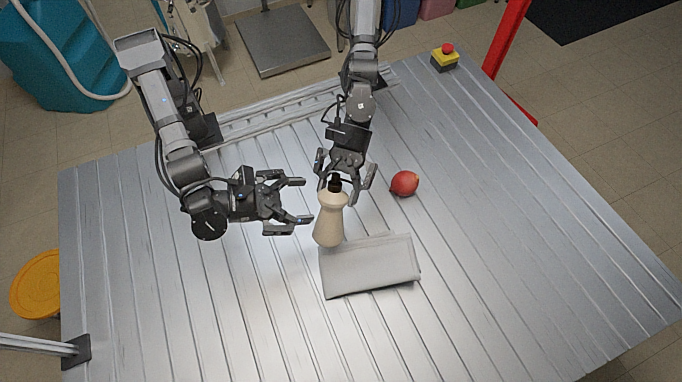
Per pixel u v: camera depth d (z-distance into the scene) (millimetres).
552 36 2442
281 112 1141
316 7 2680
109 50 2142
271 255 894
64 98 2057
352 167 725
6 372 1441
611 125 2035
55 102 2098
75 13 1869
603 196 1800
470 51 2387
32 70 1878
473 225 924
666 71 2252
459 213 942
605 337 779
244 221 659
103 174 1032
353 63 694
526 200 958
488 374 747
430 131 1087
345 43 2442
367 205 961
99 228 943
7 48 1758
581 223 921
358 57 702
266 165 1050
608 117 2066
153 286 859
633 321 805
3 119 2163
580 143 1974
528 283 844
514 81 2233
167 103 618
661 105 2106
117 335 803
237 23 2471
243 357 775
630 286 834
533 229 927
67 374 764
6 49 1765
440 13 2554
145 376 768
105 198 990
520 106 2012
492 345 776
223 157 1054
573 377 741
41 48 1757
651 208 1759
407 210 950
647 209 1757
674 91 2162
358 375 752
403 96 1165
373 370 756
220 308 829
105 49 2103
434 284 847
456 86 1184
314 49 2310
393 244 827
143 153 1068
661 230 1698
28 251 1713
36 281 1341
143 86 620
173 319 819
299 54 2288
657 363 1407
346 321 809
